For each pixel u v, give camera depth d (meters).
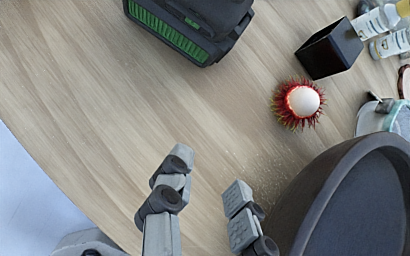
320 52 0.204
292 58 0.236
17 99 0.139
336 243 0.223
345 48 0.191
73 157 0.153
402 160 0.177
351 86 0.273
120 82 0.170
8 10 0.138
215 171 0.194
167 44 0.182
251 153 0.208
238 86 0.208
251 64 0.215
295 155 0.227
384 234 0.213
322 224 0.223
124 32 0.173
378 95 0.300
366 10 0.277
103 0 0.168
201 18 0.135
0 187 0.214
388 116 0.220
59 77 0.152
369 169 0.205
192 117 0.190
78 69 0.158
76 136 0.155
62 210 0.240
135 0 0.141
